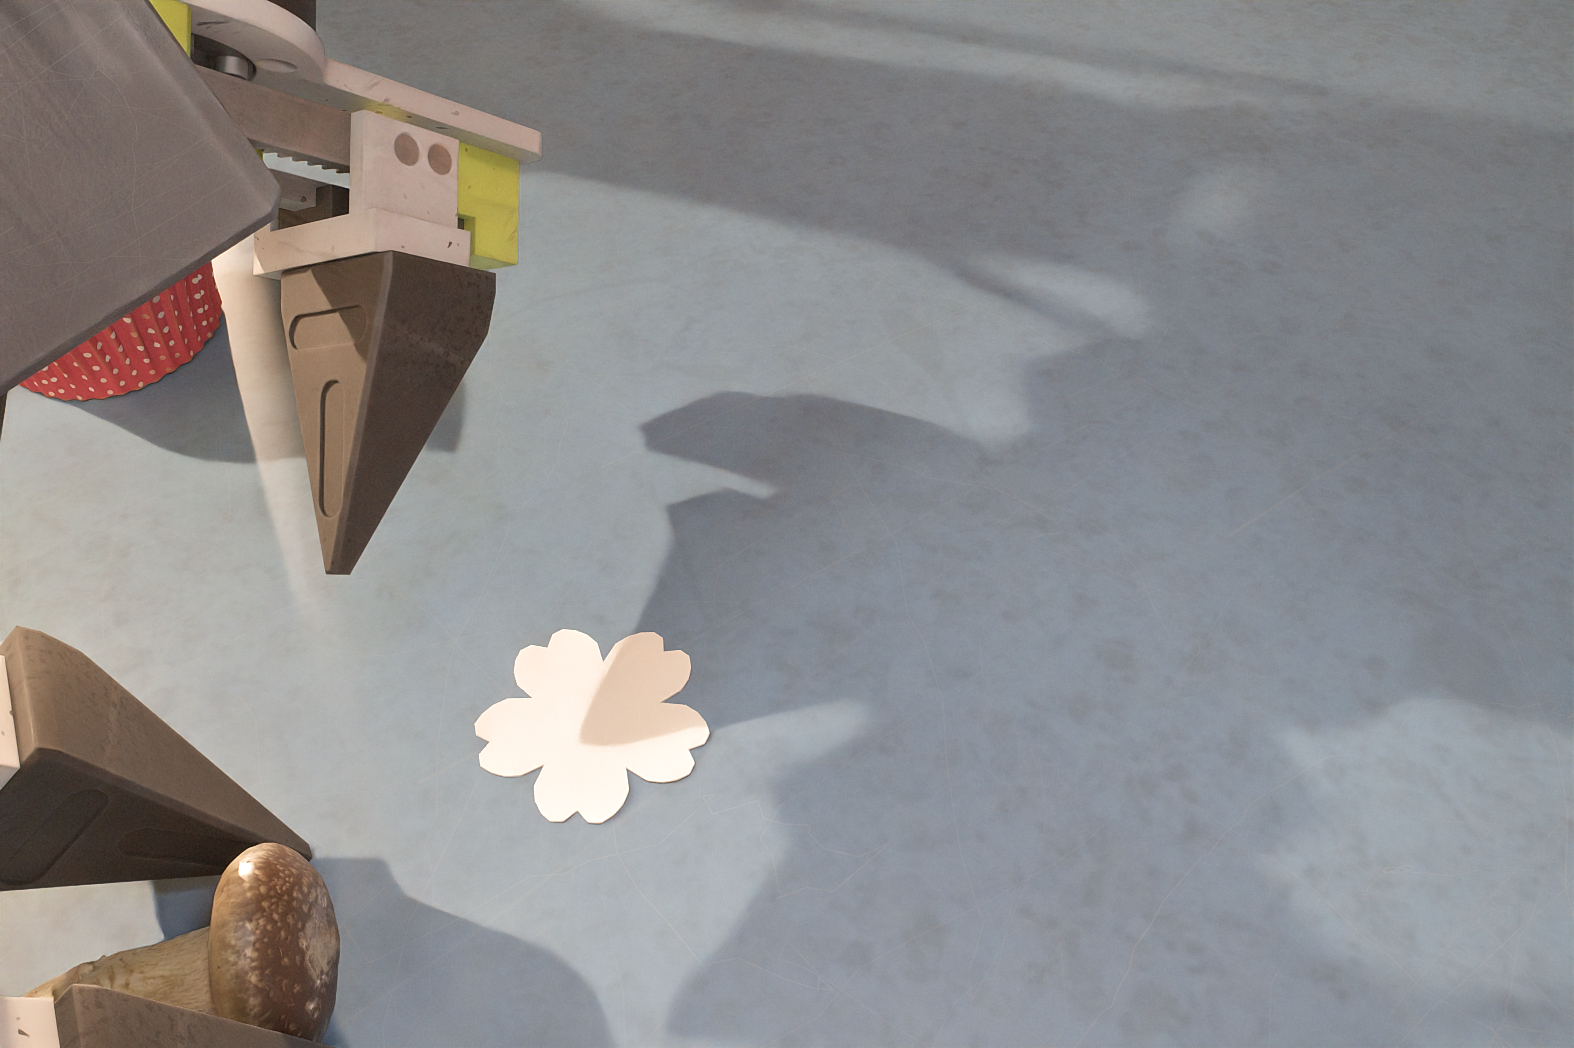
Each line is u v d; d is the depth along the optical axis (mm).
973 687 283
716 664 288
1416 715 277
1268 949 246
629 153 410
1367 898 252
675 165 406
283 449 332
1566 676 283
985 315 359
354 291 257
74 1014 176
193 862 236
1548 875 254
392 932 251
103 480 326
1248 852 258
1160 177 398
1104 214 387
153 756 226
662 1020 239
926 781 269
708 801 267
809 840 261
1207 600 297
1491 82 427
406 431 264
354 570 307
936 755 273
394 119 262
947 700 282
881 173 401
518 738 277
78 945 250
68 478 327
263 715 282
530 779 271
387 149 261
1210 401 337
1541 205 386
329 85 256
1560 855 257
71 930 252
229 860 241
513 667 289
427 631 295
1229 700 280
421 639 294
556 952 248
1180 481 320
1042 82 431
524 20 462
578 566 306
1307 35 447
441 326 264
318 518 262
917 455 327
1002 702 281
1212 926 249
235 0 224
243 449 332
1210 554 305
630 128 419
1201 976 243
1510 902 251
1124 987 242
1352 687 282
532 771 272
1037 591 300
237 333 360
